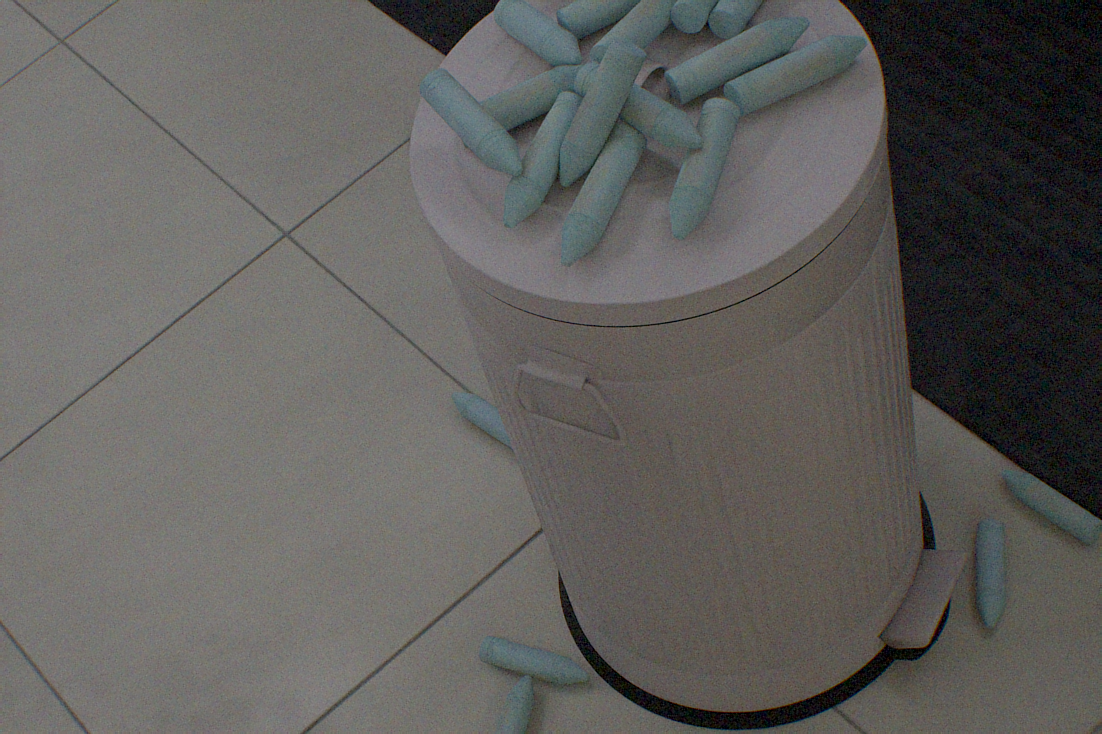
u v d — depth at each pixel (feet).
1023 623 5.622
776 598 5.149
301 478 6.569
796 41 4.452
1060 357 6.084
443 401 6.609
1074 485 5.814
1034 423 5.971
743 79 4.282
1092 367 6.034
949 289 6.338
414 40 7.673
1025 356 6.118
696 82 4.338
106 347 7.131
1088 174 6.467
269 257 7.189
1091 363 6.043
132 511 6.665
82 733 6.200
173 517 6.607
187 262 7.277
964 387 6.109
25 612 6.530
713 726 5.668
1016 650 5.579
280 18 7.945
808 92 4.351
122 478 6.759
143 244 7.389
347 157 7.388
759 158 4.266
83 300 7.297
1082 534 5.671
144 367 7.029
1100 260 6.256
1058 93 6.699
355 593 6.252
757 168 4.249
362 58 7.686
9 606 6.561
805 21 4.372
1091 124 6.585
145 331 7.129
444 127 4.581
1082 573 5.665
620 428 4.499
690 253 4.182
